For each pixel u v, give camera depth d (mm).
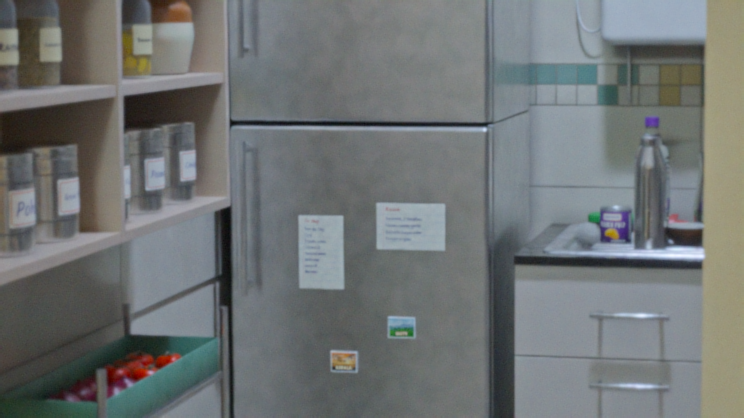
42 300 3090
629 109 4371
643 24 4122
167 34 3224
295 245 3958
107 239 2810
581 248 4004
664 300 3818
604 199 4409
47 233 2729
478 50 3818
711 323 1757
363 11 3867
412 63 3854
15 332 2986
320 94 3909
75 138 2869
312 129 3922
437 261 3888
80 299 3254
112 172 2860
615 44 4160
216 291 4034
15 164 2572
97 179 2867
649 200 3927
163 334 3704
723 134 1735
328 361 3969
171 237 3717
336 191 3924
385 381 3943
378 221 3906
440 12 3828
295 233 3955
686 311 3809
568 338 3874
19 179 2579
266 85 3935
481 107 3830
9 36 2551
